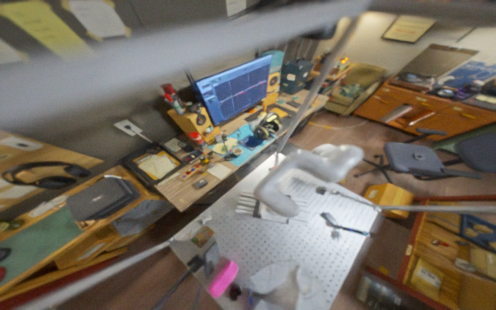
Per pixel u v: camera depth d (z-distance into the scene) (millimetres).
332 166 337
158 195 855
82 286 265
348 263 537
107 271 320
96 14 415
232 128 1047
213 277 511
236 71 684
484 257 865
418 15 192
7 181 494
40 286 701
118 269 337
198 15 587
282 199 383
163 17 518
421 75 1537
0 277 525
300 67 1059
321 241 580
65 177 648
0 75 51
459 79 1415
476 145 1012
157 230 1236
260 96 1008
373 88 1657
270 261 540
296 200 646
